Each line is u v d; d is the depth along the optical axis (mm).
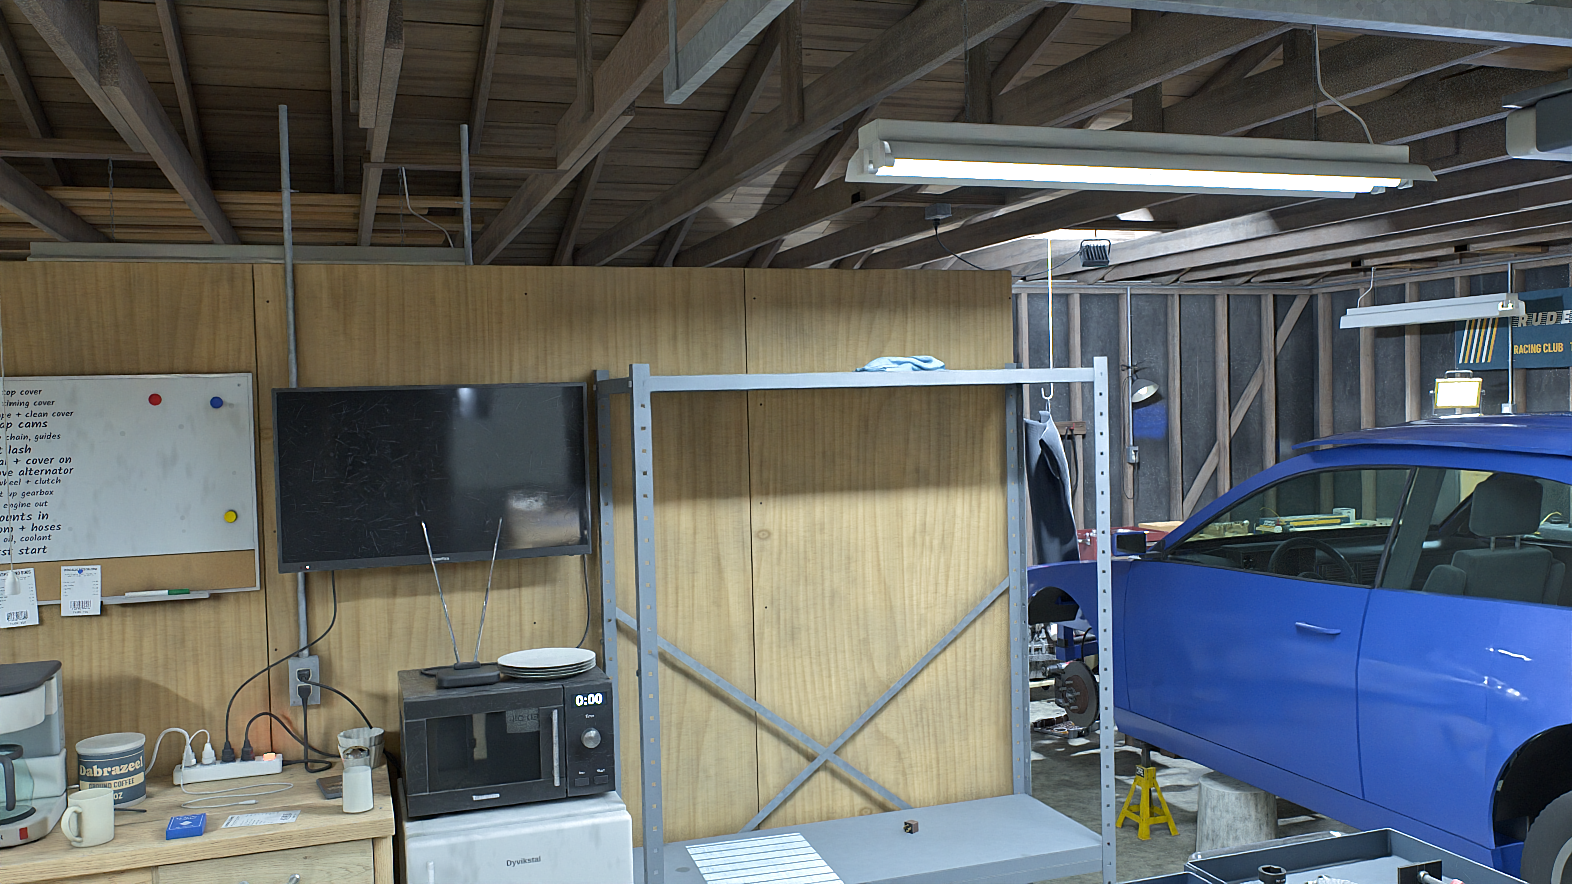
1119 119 6882
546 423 3151
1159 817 5010
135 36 5148
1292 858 2359
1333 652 3963
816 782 3535
